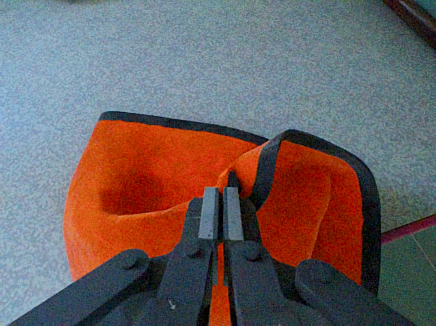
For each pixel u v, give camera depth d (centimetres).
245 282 6.2
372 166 15.9
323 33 21.7
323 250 13.3
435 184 15.2
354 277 12.5
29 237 14.7
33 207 15.5
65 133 17.9
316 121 17.6
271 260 6.8
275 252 12.6
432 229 25.9
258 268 6.6
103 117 17.1
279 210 13.1
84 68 20.9
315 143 13.1
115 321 7.2
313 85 19.1
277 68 20.0
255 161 12.0
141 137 16.7
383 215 14.4
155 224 11.9
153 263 7.5
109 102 19.1
